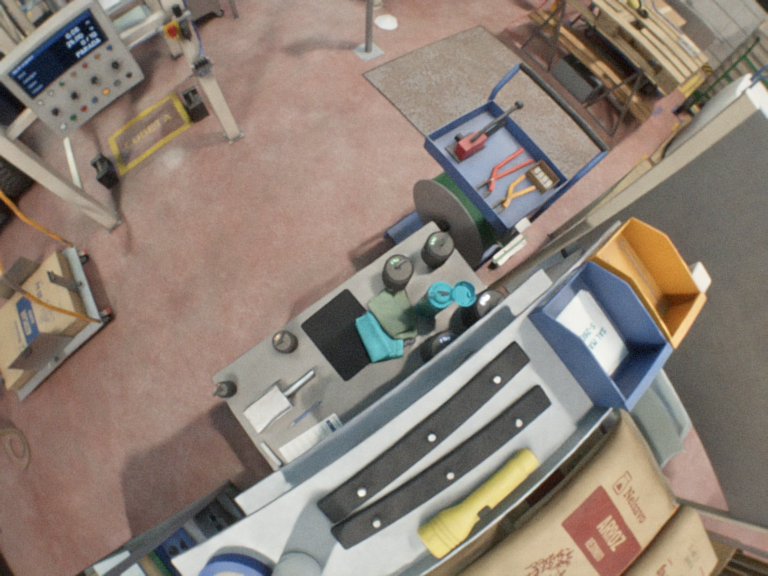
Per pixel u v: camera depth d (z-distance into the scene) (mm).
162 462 1635
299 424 1037
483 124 1258
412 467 390
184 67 2271
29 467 1522
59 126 1065
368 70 2282
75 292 1660
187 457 1654
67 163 2051
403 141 2143
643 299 377
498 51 2401
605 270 398
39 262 1863
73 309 1555
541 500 989
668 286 432
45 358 1522
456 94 2256
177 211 1980
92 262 1882
